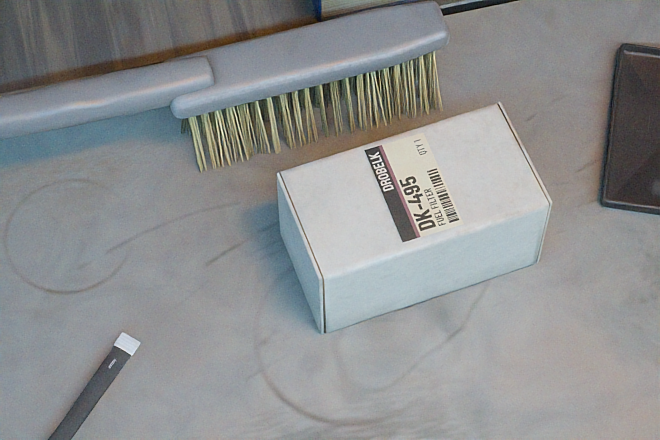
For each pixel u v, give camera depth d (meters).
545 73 0.980
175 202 0.941
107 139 0.961
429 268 0.872
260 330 0.903
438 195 0.859
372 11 0.930
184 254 0.925
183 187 0.946
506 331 0.901
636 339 0.898
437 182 0.863
